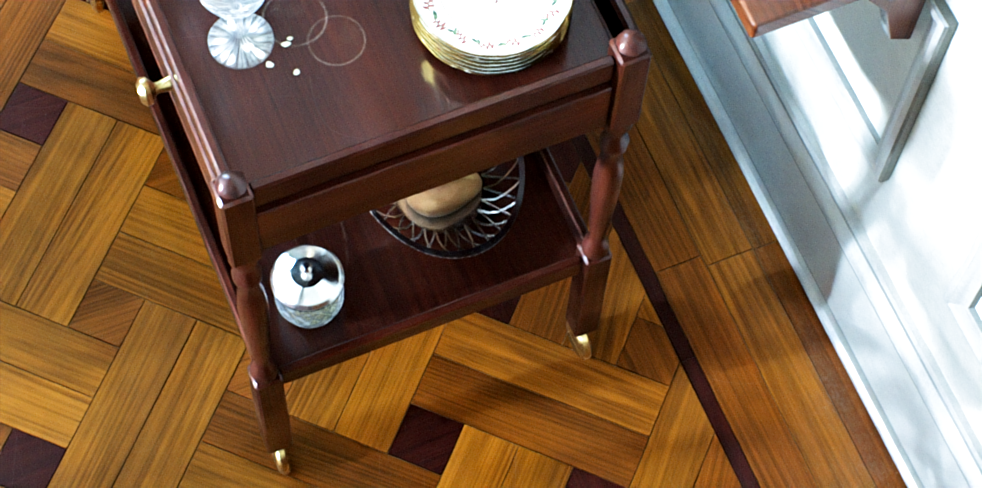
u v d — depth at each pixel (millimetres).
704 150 3020
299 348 2584
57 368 2849
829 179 2765
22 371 2846
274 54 2192
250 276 2245
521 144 2237
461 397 2853
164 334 2875
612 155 2343
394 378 2861
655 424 2847
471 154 2209
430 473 2807
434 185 2239
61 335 2869
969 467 2631
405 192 2225
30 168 2977
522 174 2609
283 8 2215
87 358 2857
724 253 2955
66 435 2811
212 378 2851
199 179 2673
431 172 2209
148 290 2901
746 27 2086
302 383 2853
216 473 2797
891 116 2503
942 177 2443
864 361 2848
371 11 2217
